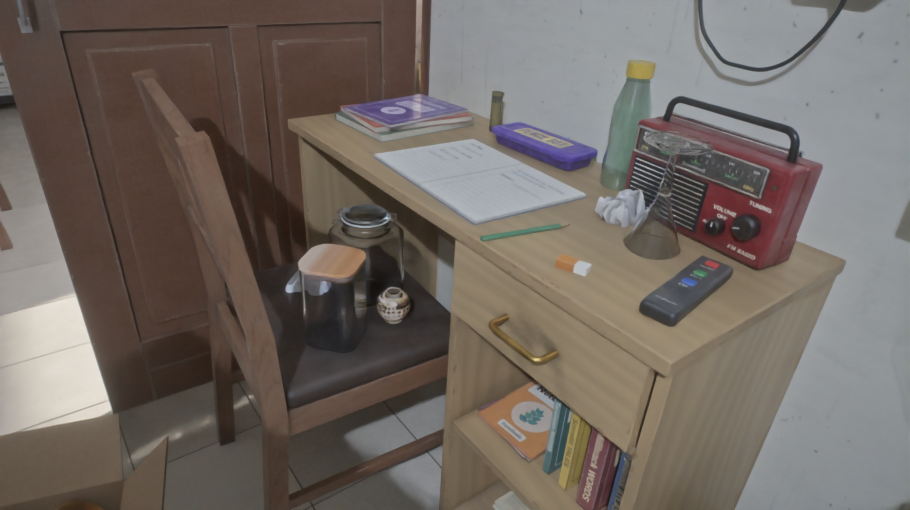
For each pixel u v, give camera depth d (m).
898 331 0.796
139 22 1.149
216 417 1.405
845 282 0.834
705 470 0.855
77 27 1.097
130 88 1.195
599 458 0.856
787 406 0.954
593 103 1.117
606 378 0.686
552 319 0.738
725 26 0.879
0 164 2.928
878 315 0.811
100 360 1.398
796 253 0.833
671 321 0.646
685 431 0.727
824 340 0.879
